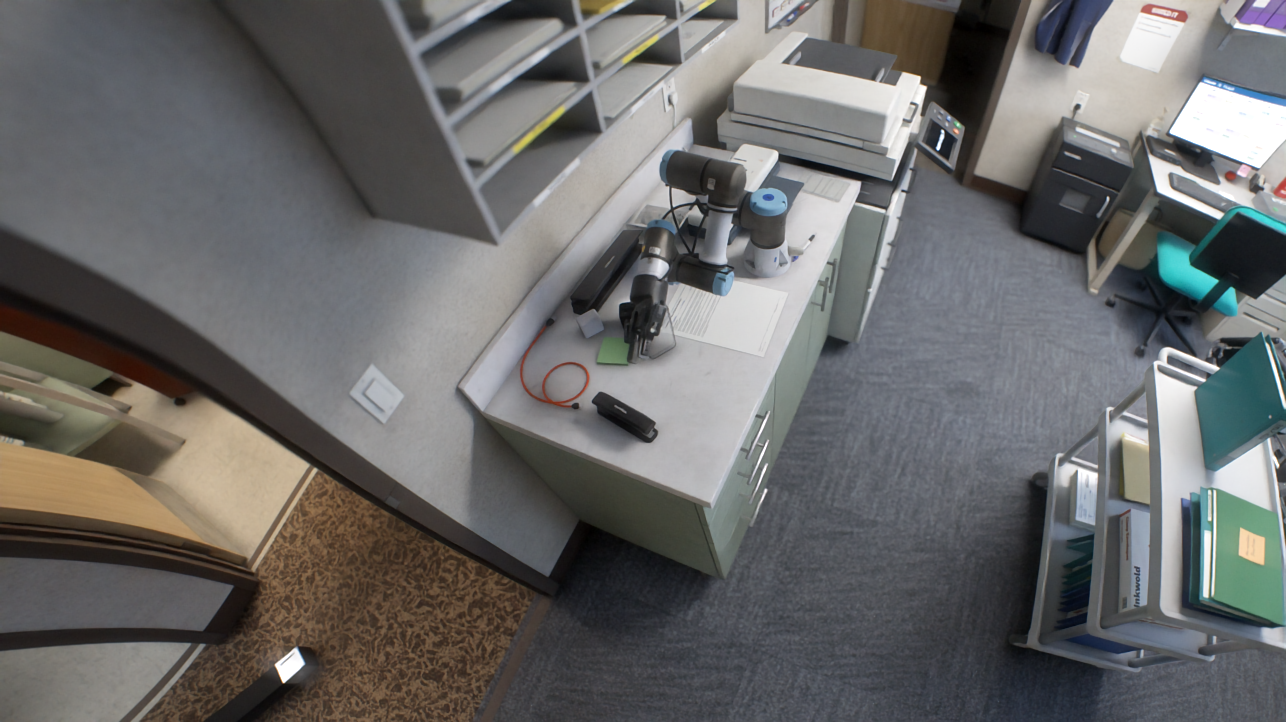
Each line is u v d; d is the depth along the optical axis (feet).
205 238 1.559
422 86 1.435
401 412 2.980
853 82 4.616
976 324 7.939
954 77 12.319
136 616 4.426
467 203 1.942
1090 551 5.371
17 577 3.697
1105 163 7.078
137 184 1.356
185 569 4.732
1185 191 6.189
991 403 7.230
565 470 4.153
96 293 1.331
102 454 6.684
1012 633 5.699
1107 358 7.680
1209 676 5.276
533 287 3.866
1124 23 5.973
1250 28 4.858
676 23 2.666
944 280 8.392
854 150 4.775
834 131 4.676
